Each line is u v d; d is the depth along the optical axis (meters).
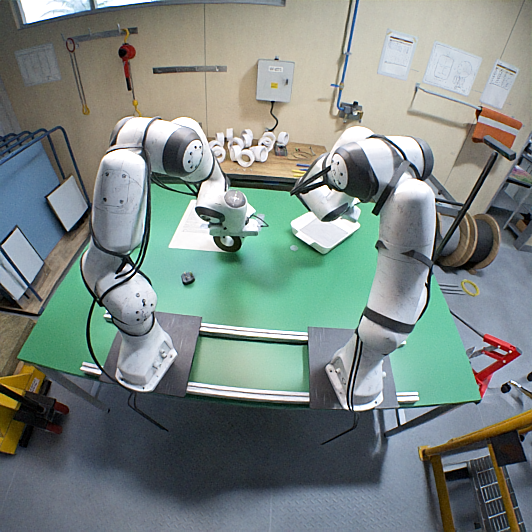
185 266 1.123
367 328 0.516
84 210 2.362
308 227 1.358
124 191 0.431
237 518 1.039
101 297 0.499
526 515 0.953
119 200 0.434
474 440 0.929
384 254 0.482
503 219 3.430
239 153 1.651
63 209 2.063
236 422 1.396
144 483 1.103
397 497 1.116
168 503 1.052
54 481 1.008
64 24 1.318
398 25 1.372
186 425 1.354
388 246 0.463
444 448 1.110
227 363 0.843
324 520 1.047
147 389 0.711
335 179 0.479
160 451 1.233
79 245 2.186
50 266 1.980
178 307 0.977
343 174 0.449
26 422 1.022
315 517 1.058
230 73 1.718
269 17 1.413
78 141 2.061
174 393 0.721
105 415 1.319
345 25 1.421
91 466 1.108
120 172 0.414
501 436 0.797
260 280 1.101
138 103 1.858
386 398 0.749
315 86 1.775
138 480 1.108
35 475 1.002
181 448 1.261
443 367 0.864
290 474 1.213
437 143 2.013
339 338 0.896
